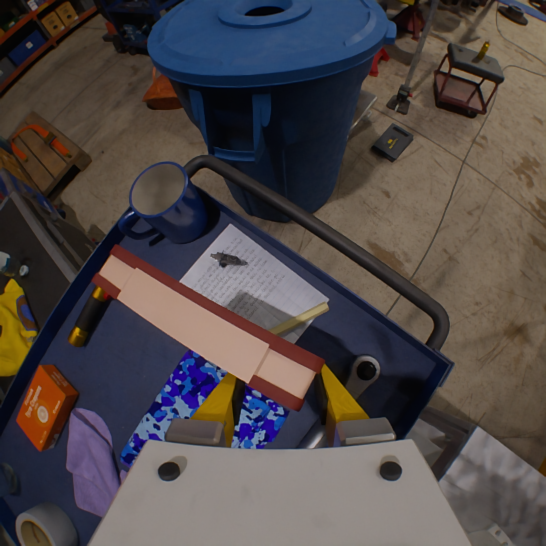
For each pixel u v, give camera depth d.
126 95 1.712
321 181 1.042
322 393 0.116
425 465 0.059
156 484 0.055
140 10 1.284
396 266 1.211
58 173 1.377
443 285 1.169
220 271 0.371
